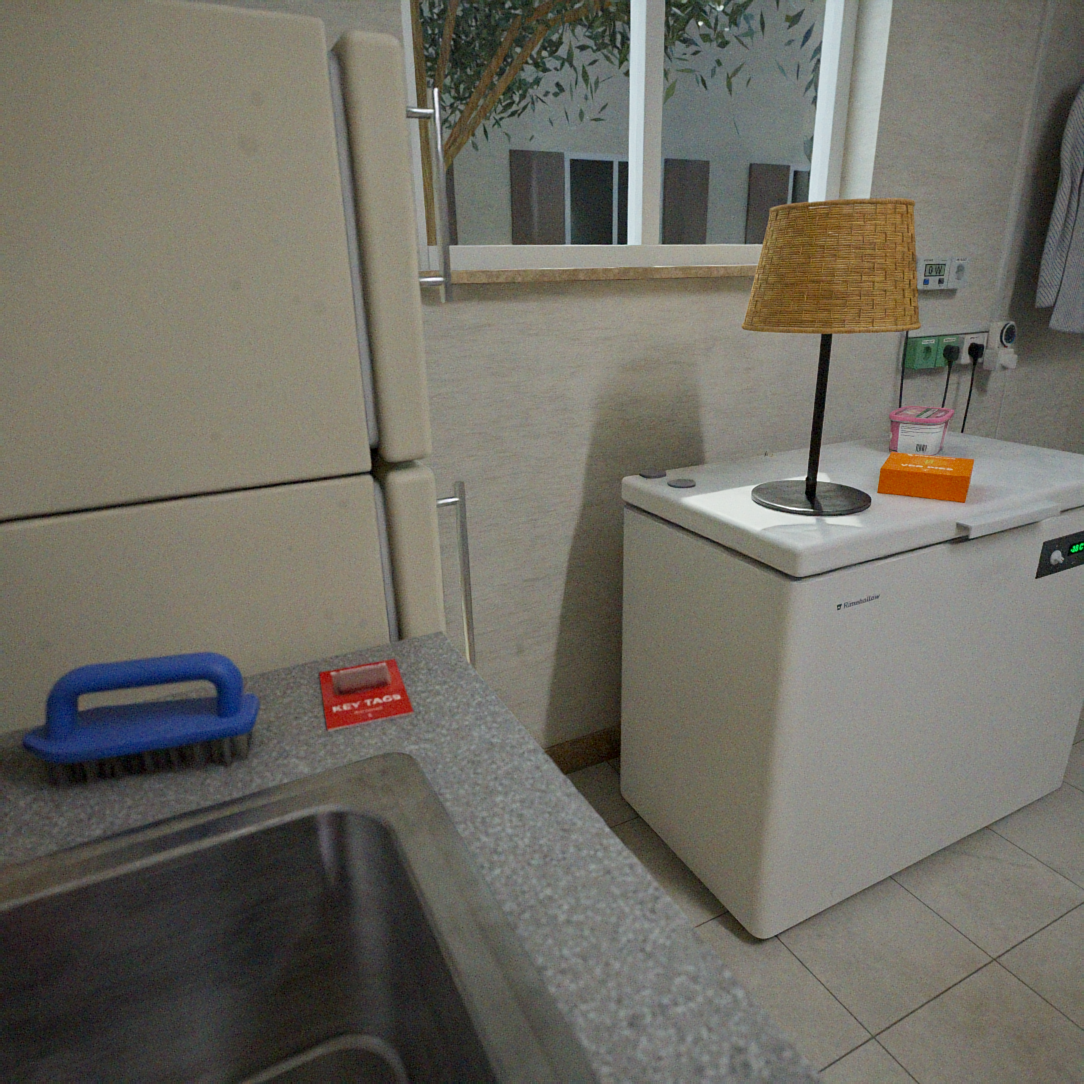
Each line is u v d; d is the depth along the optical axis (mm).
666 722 1585
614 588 1873
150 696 675
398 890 483
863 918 1513
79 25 516
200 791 529
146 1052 493
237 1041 522
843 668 1284
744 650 1306
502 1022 356
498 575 1706
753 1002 366
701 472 1593
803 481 1466
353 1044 556
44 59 513
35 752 527
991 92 1953
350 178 633
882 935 1473
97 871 456
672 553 1453
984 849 1685
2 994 443
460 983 379
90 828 496
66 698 524
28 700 630
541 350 1588
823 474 1553
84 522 609
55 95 522
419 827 486
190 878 478
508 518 1674
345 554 719
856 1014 1318
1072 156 1974
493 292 1502
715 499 1398
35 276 547
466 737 584
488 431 1588
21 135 520
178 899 478
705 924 1508
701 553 1369
